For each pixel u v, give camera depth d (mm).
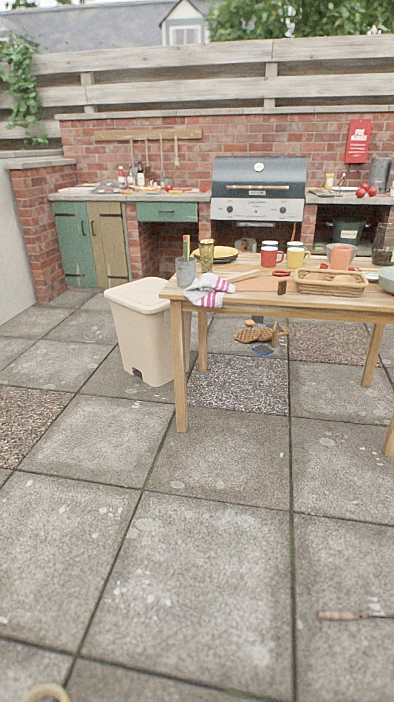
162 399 2148
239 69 3302
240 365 2462
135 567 1289
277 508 1497
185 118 3358
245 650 1068
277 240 3701
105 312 3274
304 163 2944
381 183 3060
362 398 2130
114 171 3687
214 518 1457
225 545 1357
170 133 3413
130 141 3470
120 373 2398
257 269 1797
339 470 1661
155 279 2361
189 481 1622
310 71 3213
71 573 1271
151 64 3308
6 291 3121
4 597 1202
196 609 1168
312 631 1108
